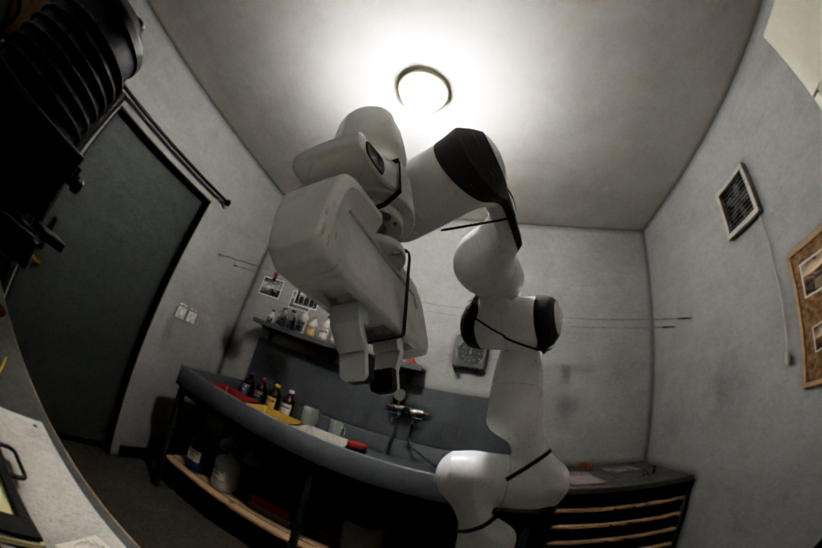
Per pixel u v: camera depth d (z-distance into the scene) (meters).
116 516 0.470
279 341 2.162
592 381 1.558
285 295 2.409
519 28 1.196
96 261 1.265
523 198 2.117
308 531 0.975
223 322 2.176
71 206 1.126
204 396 1.321
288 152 2.338
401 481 0.975
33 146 0.158
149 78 1.522
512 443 0.453
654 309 1.675
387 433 1.627
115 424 1.072
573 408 1.488
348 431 1.654
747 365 0.661
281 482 1.453
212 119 2.070
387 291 0.227
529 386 0.509
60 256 1.037
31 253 0.150
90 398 1.008
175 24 1.511
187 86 1.818
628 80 1.216
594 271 2.008
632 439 1.231
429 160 0.366
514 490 0.357
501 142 1.753
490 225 0.487
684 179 1.503
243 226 2.441
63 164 0.190
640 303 1.765
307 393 1.869
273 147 2.332
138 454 1.132
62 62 0.175
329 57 1.548
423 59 1.443
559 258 2.140
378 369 0.205
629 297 1.817
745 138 0.915
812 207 0.490
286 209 0.186
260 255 2.644
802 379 0.335
